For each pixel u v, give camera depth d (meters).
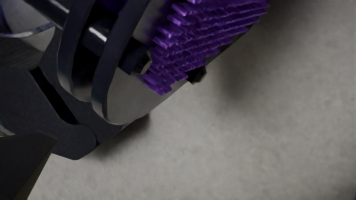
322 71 0.309
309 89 0.314
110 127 0.327
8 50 0.352
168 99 0.345
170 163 0.356
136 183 0.368
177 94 0.342
